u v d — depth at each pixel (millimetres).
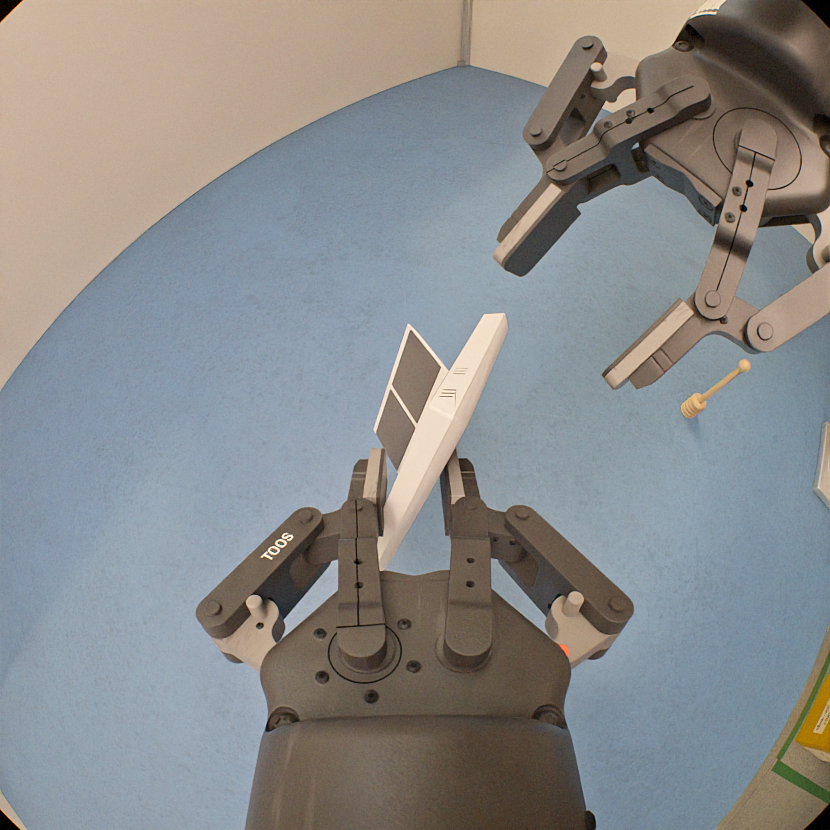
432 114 638
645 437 355
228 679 276
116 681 264
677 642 271
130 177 440
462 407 117
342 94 643
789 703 212
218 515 339
